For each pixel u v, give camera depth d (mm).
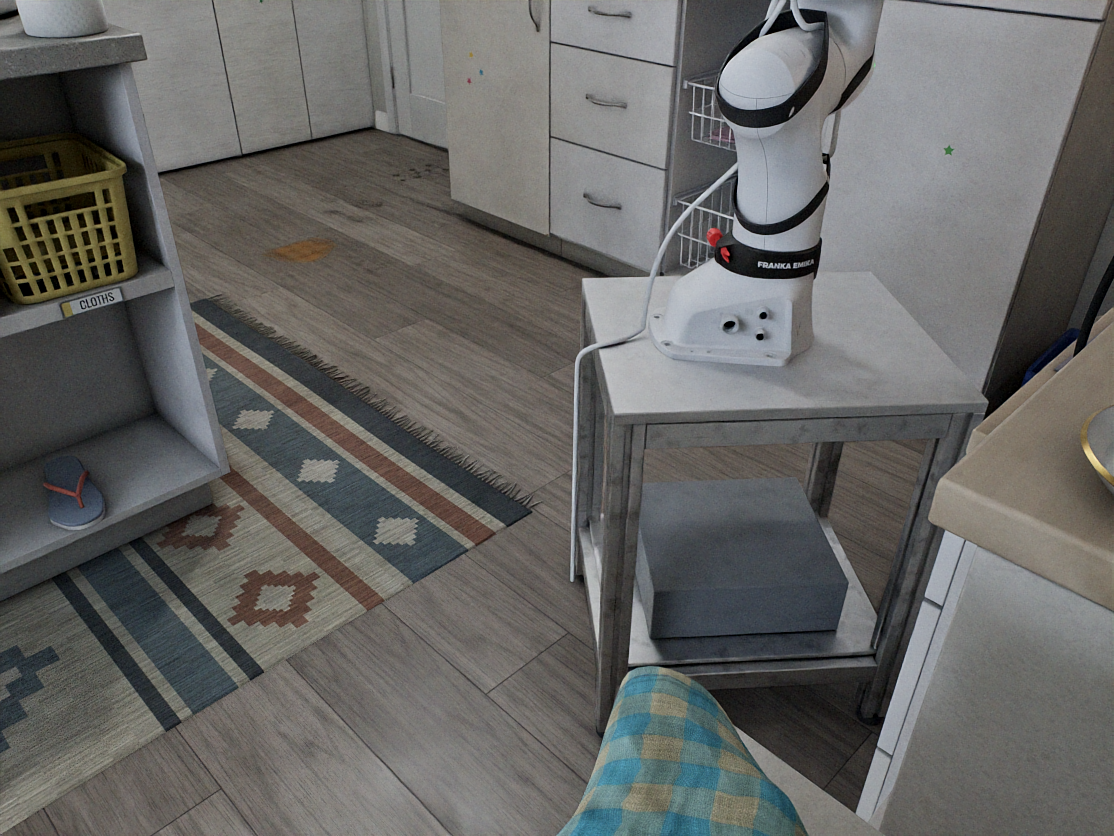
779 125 966
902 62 1890
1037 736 357
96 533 1693
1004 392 2186
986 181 1861
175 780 1318
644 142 2466
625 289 1338
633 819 205
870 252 2108
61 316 1441
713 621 1343
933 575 825
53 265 1409
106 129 1496
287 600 1621
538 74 2654
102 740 1370
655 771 222
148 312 1713
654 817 206
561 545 1759
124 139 1456
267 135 3881
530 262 2932
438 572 1692
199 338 2458
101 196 1407
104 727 1390
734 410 1058
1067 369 412
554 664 1506
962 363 2051
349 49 3994
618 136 2524
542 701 1441
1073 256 2123
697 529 1417
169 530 1781
